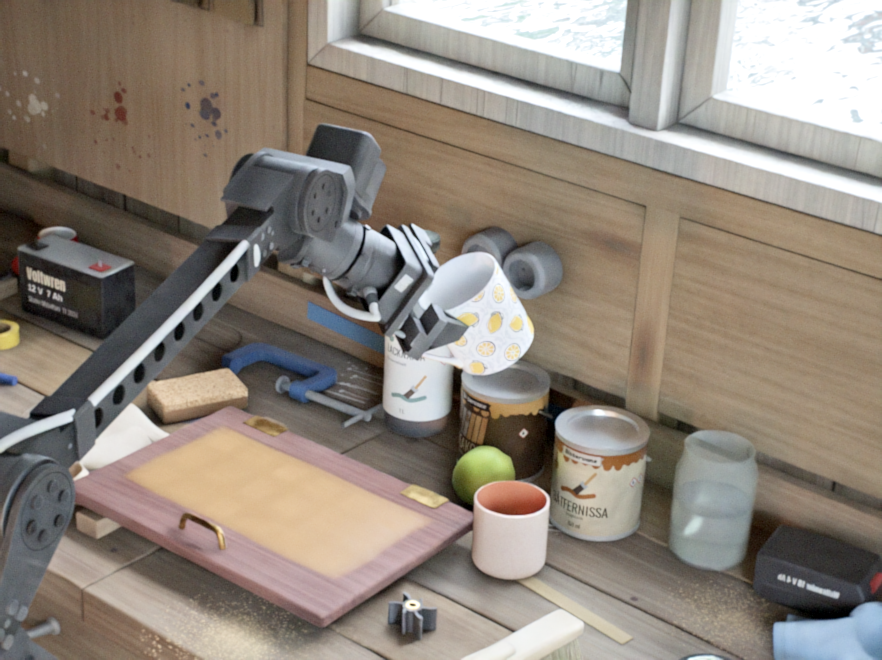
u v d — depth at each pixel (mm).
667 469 2038
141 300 2455
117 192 2652
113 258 2345
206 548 1818
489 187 2109
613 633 1776
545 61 2066
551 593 1835
